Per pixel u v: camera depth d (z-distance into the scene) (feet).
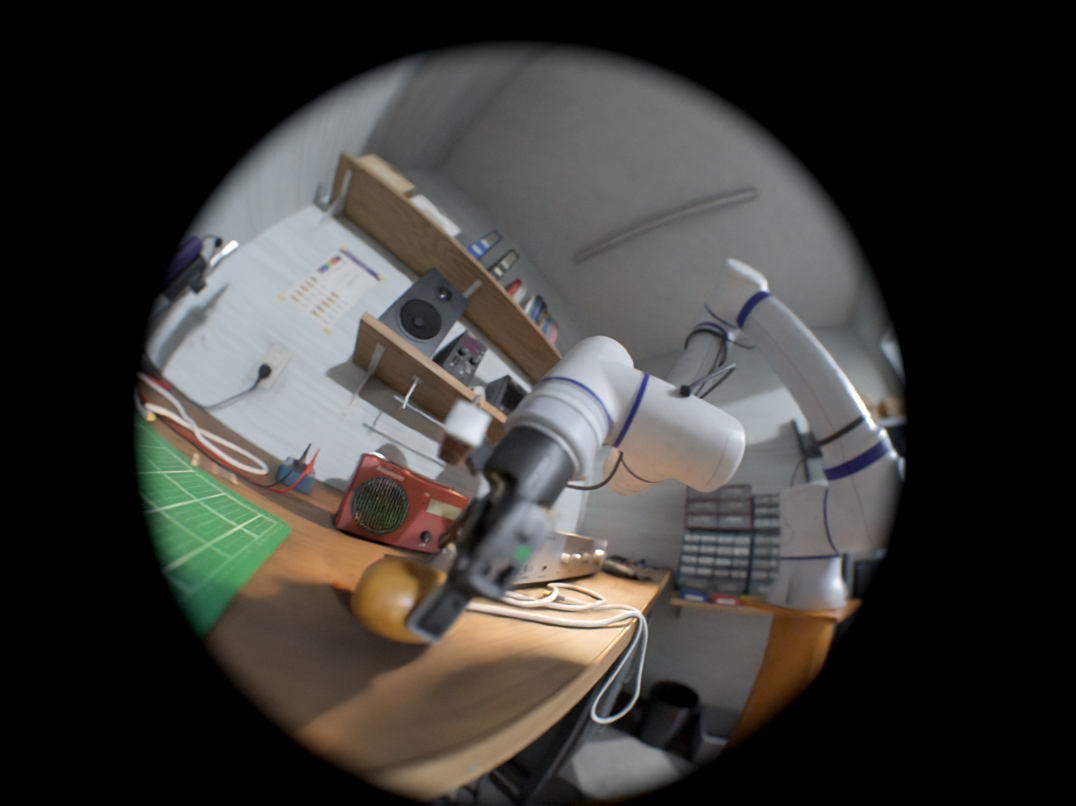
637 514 3.824
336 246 1.364
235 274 0.607
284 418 1.168
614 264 3.564
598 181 2.135
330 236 1.281
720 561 2.046
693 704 0.892
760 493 2.265
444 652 0.308
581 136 1.453
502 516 0.357
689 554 2.452
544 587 1.049
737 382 3.339
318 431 1.401
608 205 2.493
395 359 1.411
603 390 0.646
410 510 0.965
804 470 1.712
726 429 0.504
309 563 0.365
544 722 0.183
